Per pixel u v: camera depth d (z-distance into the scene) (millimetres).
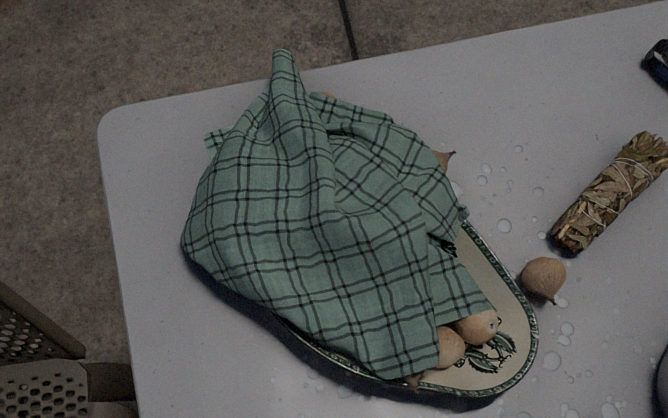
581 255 552
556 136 580
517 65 598
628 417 519
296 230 487
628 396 523
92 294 1274
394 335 478
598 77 597
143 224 546
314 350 488
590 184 551
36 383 791
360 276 488
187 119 572
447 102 585
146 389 511
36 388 790
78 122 1368
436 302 497
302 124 516
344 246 481
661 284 548
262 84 584
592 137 581
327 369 520
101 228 1310
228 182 506
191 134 569
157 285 533
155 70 1406
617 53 604
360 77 589
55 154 1347
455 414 514
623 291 545
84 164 1344
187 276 536
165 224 547
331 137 537
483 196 563
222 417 508
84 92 1386
